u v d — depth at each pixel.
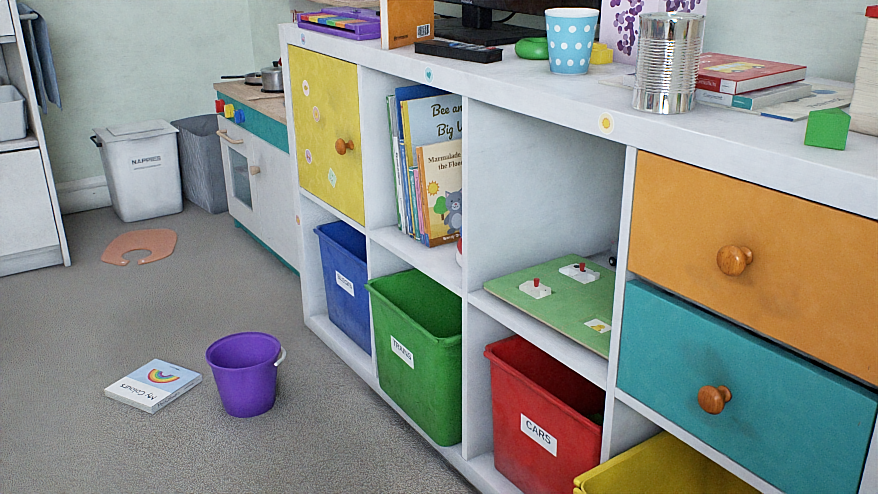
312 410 1.721
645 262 0.981
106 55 2.808
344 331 1.947
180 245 2.595
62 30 2.707
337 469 1.536
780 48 1.204
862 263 0.742
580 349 1.177
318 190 1.808
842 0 1.108
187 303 2.205
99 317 2.135
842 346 0.779
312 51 1.670
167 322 2.103
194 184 2.895
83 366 1.903
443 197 1.533
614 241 1.524
